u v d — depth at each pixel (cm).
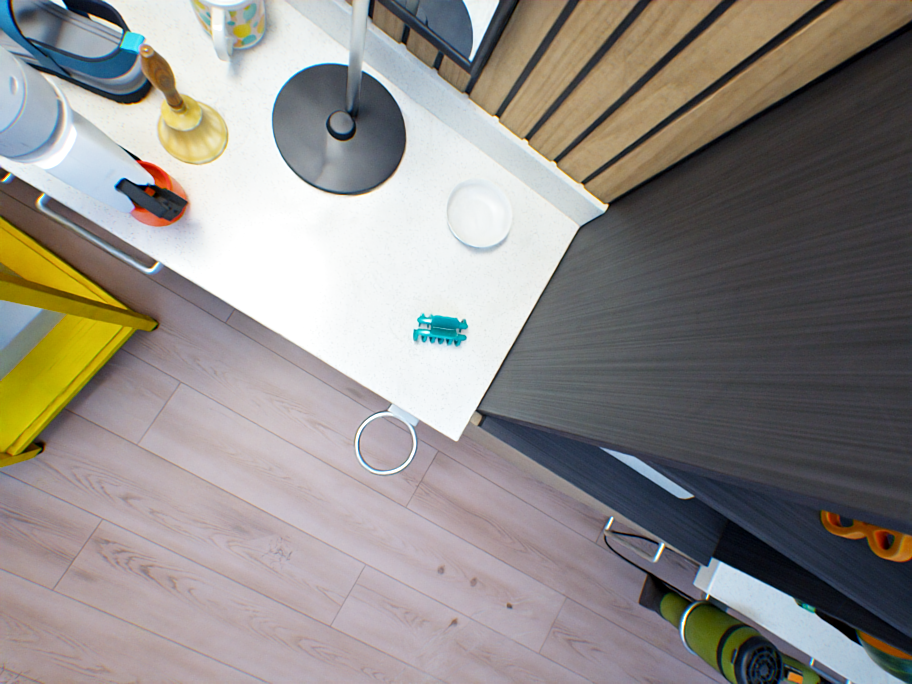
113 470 127.0
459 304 70.1
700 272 39.4
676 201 50.7
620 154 59.3
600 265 59.4
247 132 63.3
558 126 59.8
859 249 27.0
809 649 84.3
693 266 40.8
